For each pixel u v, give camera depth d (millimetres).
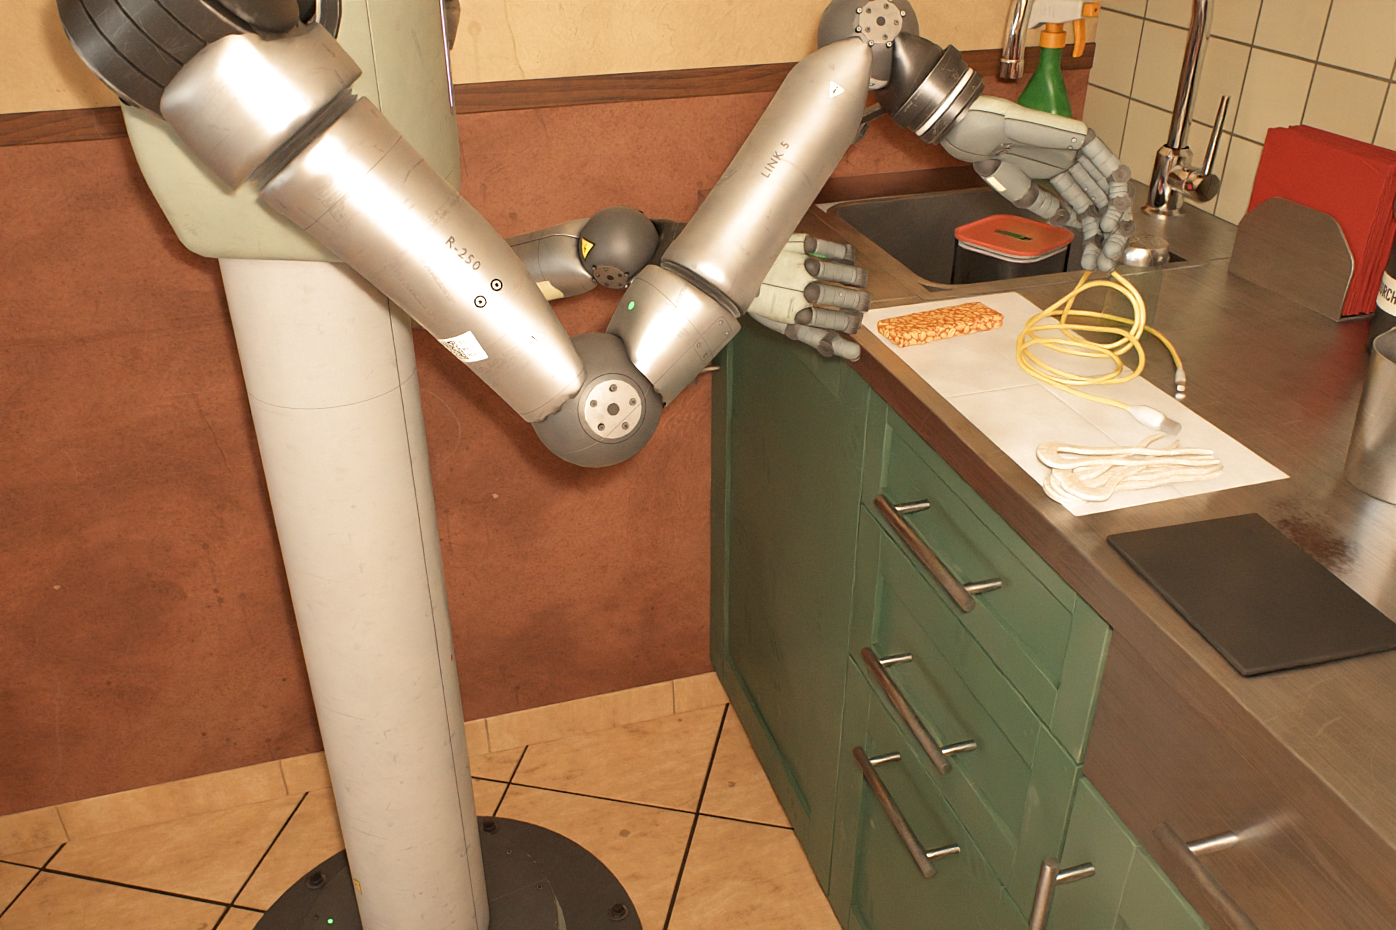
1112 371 1042
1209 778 729
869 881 1373
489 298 742
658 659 1900
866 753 1304
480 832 1561
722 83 1468
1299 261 1167
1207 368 1047
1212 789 728
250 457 1527
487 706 1842
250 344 977
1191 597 740
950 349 1085
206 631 1631
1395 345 865
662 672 1916
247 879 1673
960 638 1033
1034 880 968
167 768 1721
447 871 1304
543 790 1818
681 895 1643
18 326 1365
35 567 1512
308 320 952
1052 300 1190
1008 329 1125
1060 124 825
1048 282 1230
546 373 765
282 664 1693
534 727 1886
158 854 1710
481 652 1788
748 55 1467
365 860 1279
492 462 1636
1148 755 788
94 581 1546
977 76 831
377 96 836
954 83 822
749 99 1493
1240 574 761
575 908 1567
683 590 1846
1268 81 1312
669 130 1482
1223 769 715
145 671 1633
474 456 1623
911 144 1591
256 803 1796
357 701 1154
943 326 1095
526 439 1634
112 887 1659
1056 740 903
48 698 1608
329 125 689
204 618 1620
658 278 800
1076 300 1190
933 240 1529
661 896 1641
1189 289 1215
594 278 1034
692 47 1442
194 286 1402
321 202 700
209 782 1750
